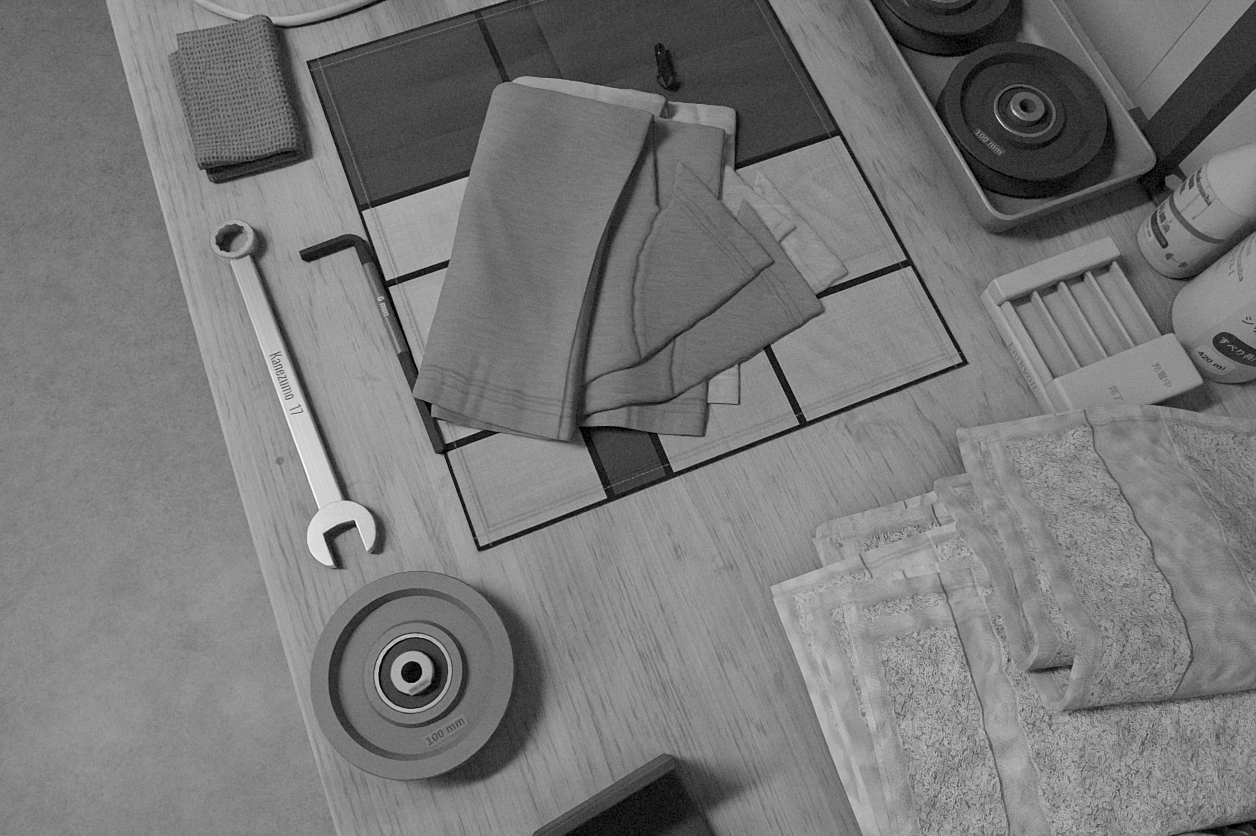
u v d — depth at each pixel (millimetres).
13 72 1596
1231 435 511
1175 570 441
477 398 519
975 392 538
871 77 606
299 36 605
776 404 532
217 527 1357
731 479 519
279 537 502
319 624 489
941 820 426
